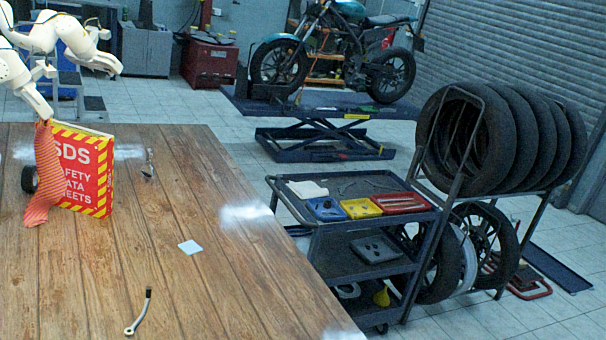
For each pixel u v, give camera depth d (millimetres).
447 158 2691
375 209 2185
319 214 2055
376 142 5502
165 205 1803
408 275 2858
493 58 5488
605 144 4477
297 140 5049
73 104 4708
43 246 1452
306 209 2017
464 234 2794
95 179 1578
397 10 7029
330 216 2034
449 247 2475
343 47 7596
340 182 2399
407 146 5596
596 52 4468
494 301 3123
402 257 2467
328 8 4164
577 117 2493
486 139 2929
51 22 1430
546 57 4913
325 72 7290
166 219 1719
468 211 3002
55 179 1529
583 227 4502
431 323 2795
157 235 1621
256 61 4091
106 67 1571
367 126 5982
